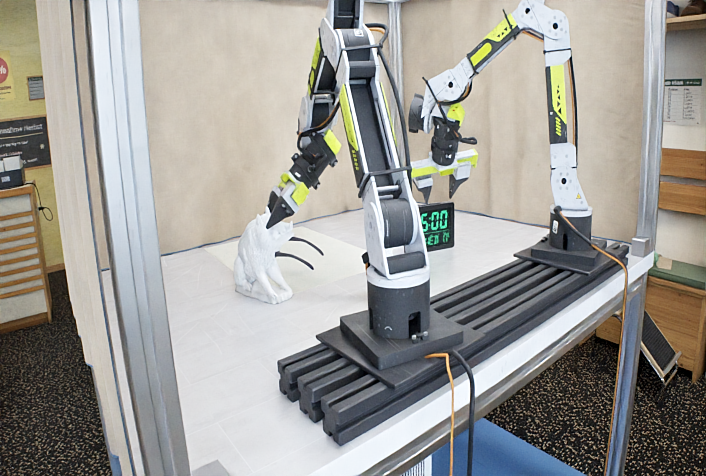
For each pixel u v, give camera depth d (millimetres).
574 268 914
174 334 871
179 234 1410
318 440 569
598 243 1000
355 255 1276
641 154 1104
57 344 3100
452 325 681
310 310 948
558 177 960
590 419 2048
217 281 1144
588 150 1267
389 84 1856
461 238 1370
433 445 661
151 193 373
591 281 935
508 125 1484
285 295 1003
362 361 637
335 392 582
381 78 1832
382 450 581
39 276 3373
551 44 919
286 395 666
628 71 1145
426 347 638
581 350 2641
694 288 2136
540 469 1437
